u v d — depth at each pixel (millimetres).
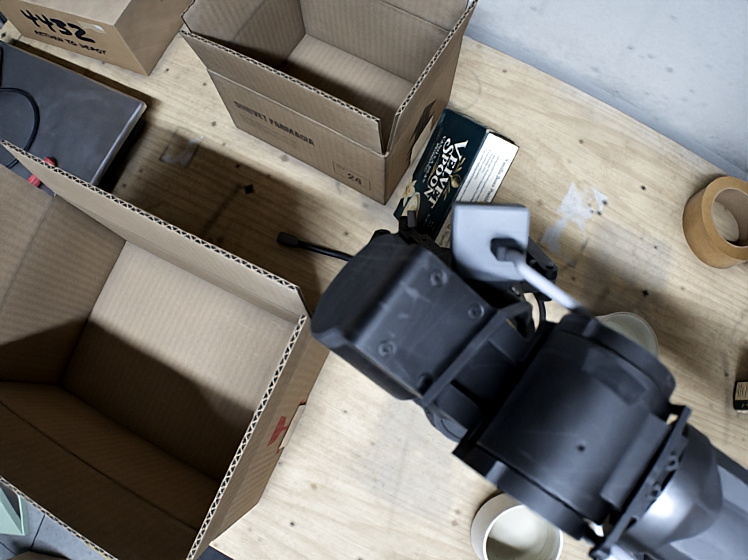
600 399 181
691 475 171
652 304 611
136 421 582
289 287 343
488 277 268
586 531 188
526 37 648
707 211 583
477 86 665
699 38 496
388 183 579
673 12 485
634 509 169
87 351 598
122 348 599
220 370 594
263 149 649
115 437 525
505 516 558
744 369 594
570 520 177
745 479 177
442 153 460
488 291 283
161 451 568
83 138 599
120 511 369
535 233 627
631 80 618
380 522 566
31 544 1361
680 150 650
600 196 636
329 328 236
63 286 532
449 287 221
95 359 596
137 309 607
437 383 213
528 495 179
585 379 185
